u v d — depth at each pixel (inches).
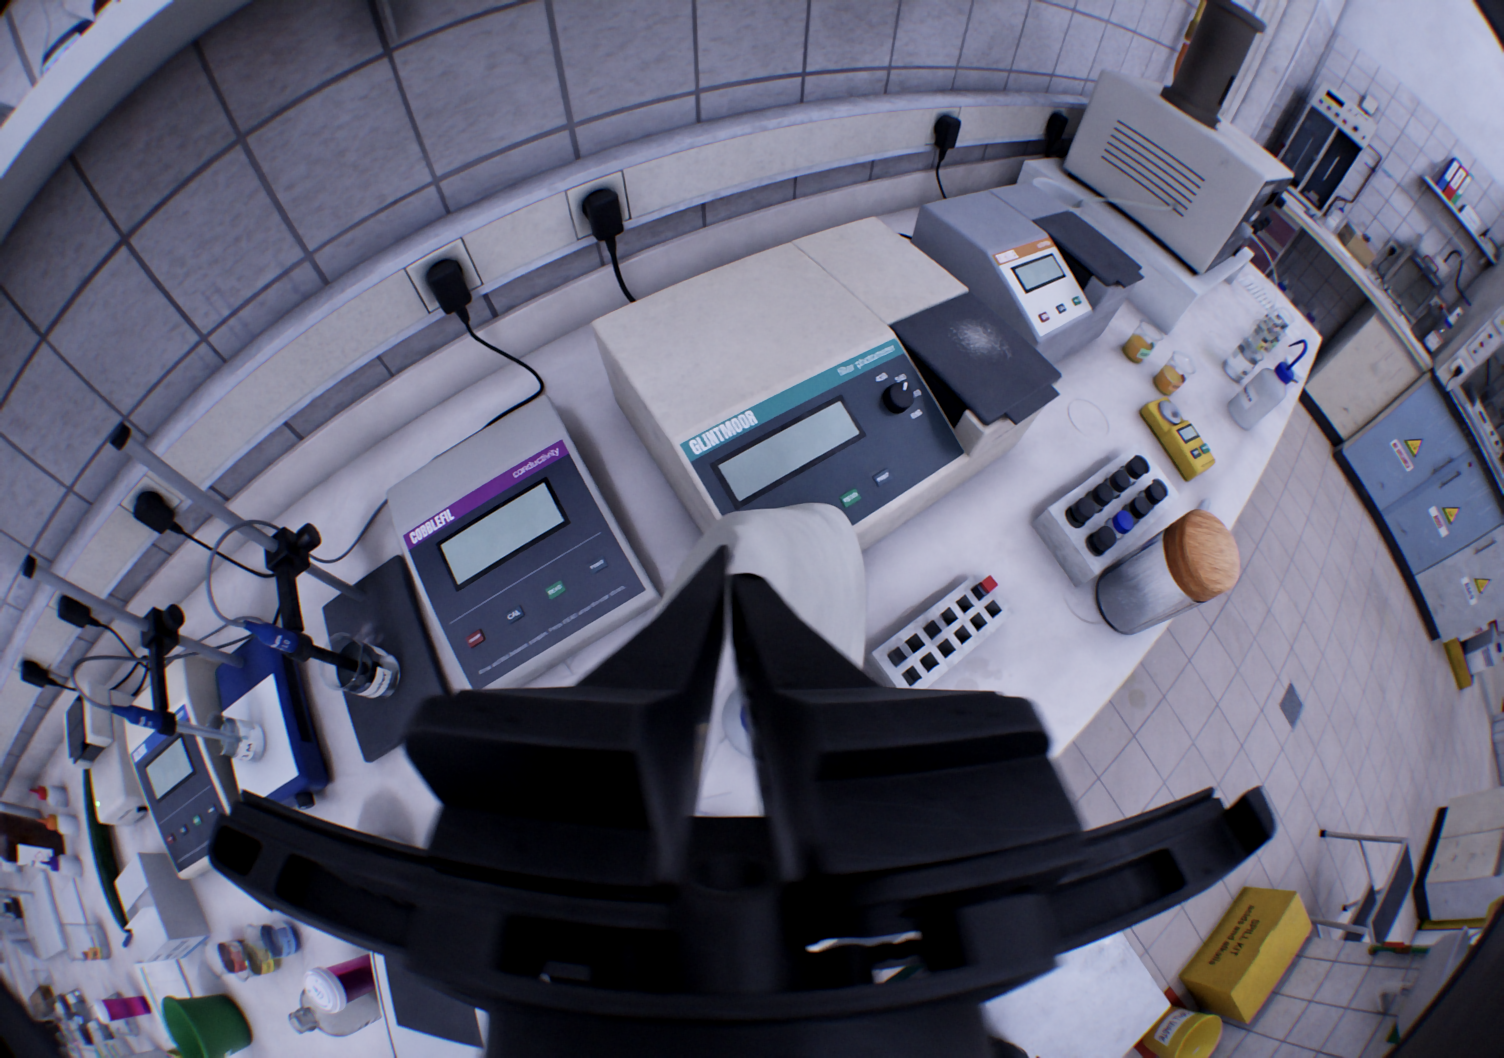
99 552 10.17
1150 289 26.58
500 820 2.04
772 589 4.04
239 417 13.73
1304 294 76.48
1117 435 23.14
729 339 17.36
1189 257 23.95
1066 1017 12.31
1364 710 47.68
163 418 11.60
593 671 2.90
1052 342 21.00
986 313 18.72
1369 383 57.50
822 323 17.87
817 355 17.17
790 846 2.63
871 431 17.10
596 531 17.58
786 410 16.48
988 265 20.06
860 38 18.27
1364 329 53.79
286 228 11.43
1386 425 54.32
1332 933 31.20
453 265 15.87
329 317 14.23
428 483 17.14
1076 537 18.76
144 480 11.11
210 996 7.14
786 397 16.53
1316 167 51.23
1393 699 47.73
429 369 20.59
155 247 7.40
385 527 19.57
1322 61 34.98
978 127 25.27
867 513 16.70
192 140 6.11
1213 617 55.62
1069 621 18.88
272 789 12.39
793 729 2.42
